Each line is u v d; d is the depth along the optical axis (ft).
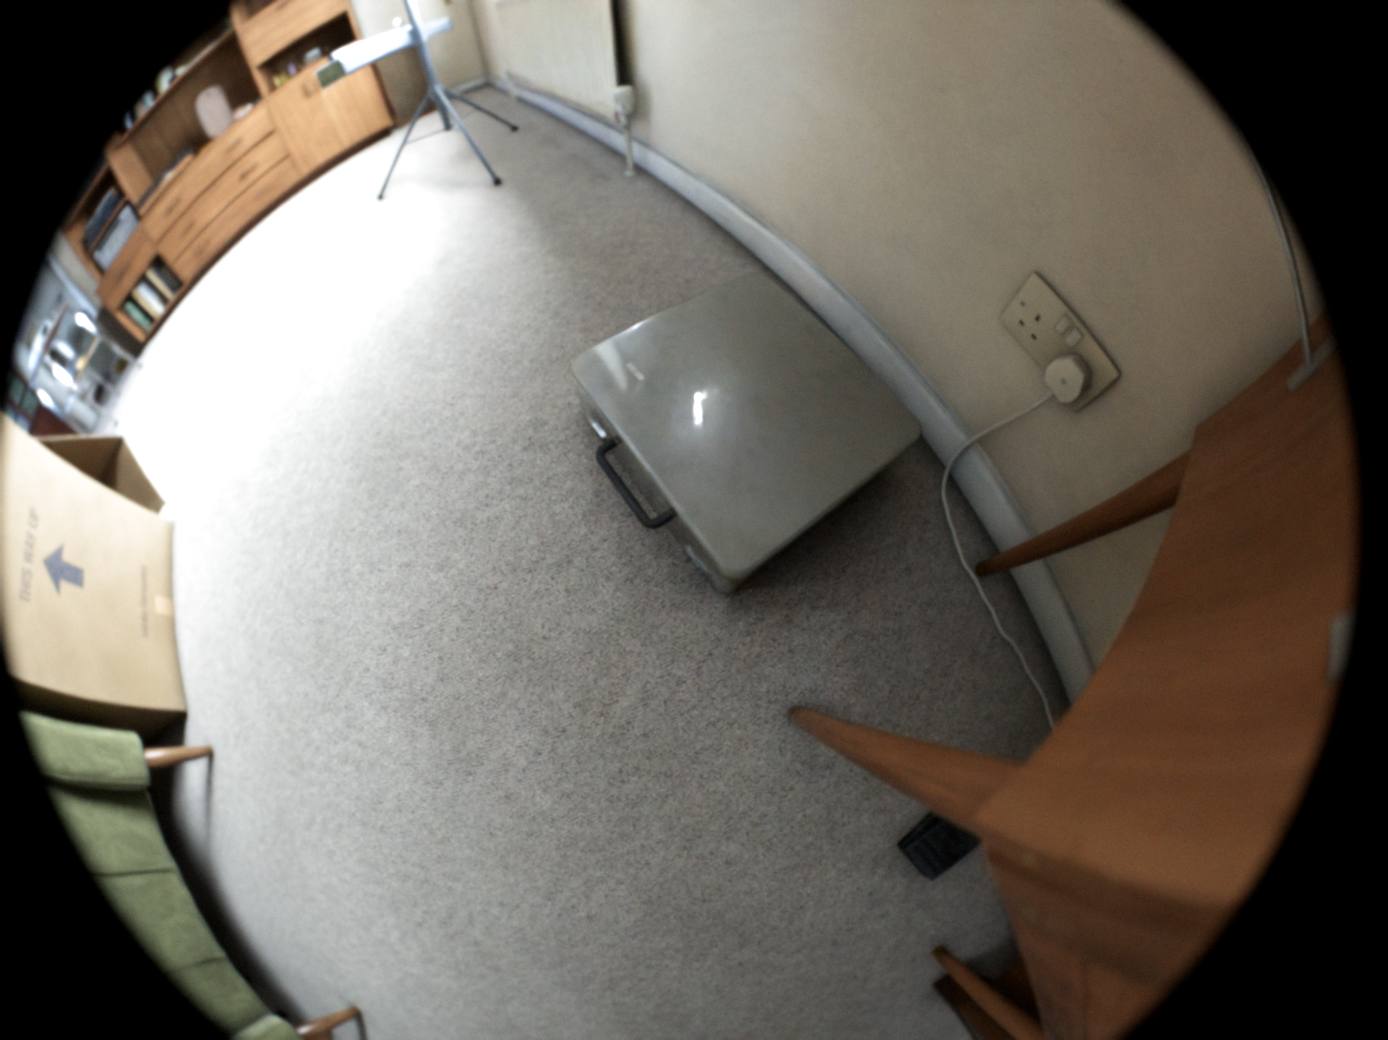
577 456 1.946
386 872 1.268
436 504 1.878
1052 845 0.205
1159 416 0.723
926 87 0.767
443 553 1.800
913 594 1.728
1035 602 1.609
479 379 2.108
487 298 2.326
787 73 1.189
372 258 2.639
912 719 1.551
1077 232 0.698
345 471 1.950
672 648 1.675
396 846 1.330
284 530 1.839
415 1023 0.823
